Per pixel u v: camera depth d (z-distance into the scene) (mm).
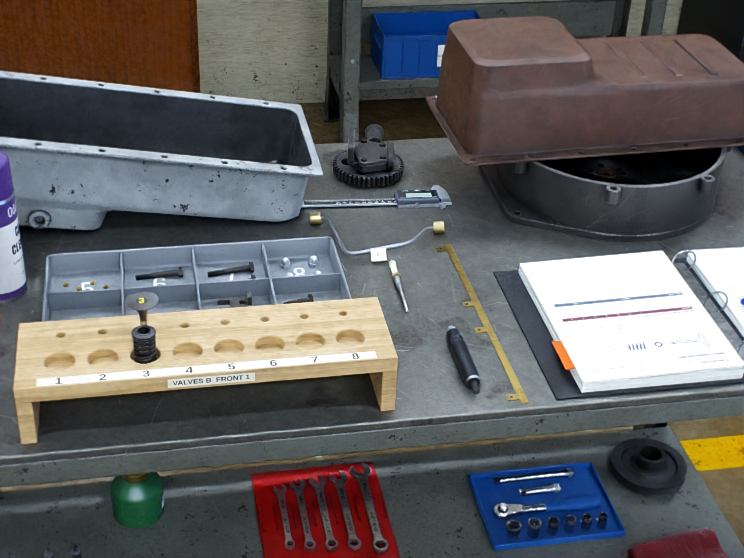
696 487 2295
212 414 1481
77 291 1635
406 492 2252
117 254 1720
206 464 1465
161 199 1794
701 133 1930
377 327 1508
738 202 1978
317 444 1481
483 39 1868
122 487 2124
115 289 1642
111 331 1479
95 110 1910
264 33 4035
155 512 2151
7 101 1875
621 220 1839
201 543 2125
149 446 1434
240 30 4014
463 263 1791
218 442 1451
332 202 1915
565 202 1851
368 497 2222
